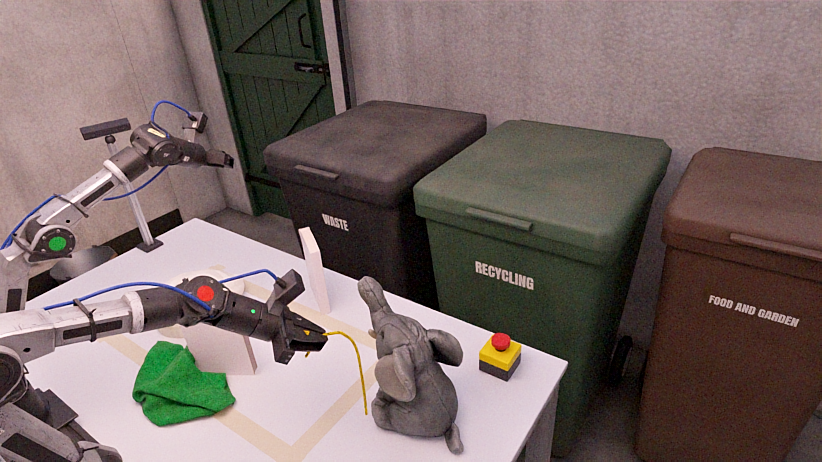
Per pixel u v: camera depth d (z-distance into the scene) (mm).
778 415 1366
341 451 957
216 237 1683
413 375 878
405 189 1572
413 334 917
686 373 1466
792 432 1371
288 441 983
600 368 1834
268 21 2641
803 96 1506
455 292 1614
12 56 2436
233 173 3431
